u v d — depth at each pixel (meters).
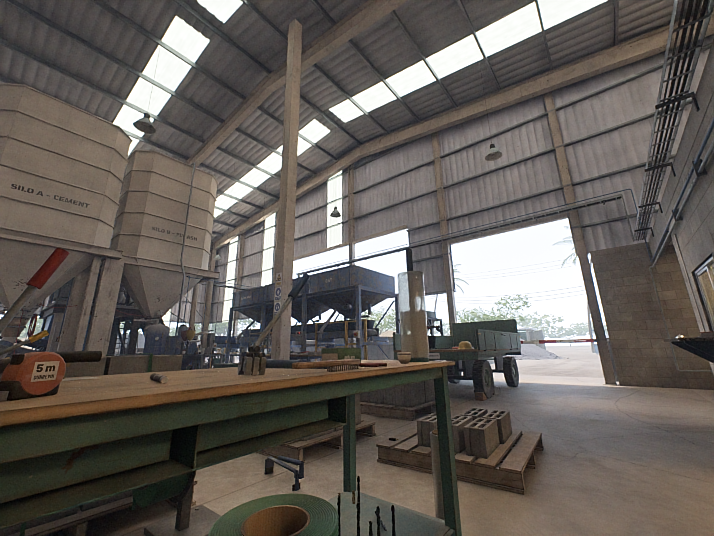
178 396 0.544
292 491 2.055
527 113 9.602
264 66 9.766
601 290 7.459
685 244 4.312
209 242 11.771
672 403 4.793
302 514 1.061
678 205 4.222
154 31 8.553
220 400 0.632
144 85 10.004
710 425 3.494
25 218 7.452
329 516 1.024
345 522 1.335
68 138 8.363
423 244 10.588
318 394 0.836
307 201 15.721
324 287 9.946
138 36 8.624
